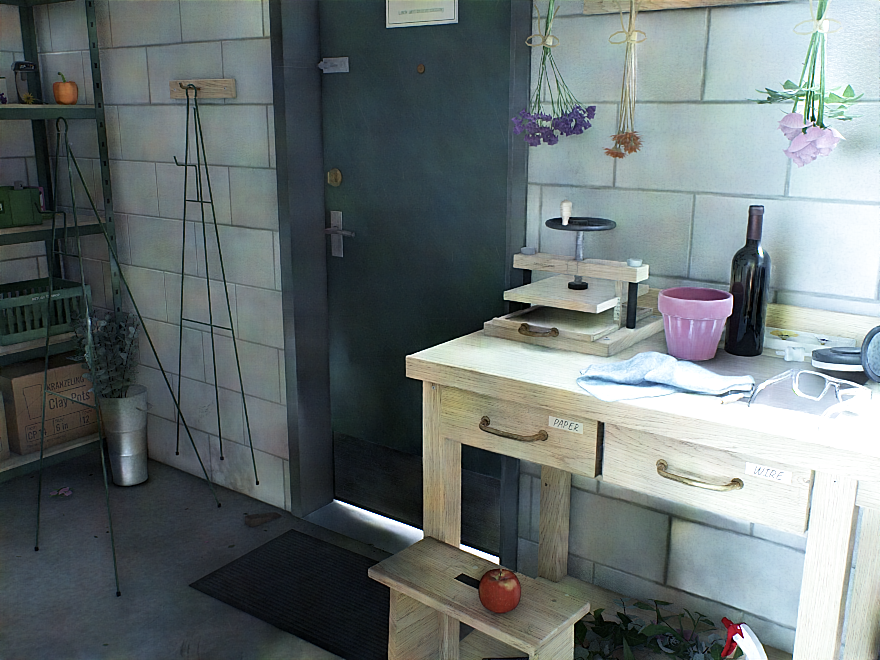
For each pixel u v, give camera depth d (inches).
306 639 91.20
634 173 80.33
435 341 106.32
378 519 117.91
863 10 66.59
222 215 116.40
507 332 73.34
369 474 117.91
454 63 96.62
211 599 98.92
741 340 67.93
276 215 110.13
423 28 98.16
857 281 70.72
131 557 108.19
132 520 117.95
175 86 115.65
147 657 88.42
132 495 125.61
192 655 88.75
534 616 61.03
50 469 134.67
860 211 69.54
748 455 54.36
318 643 90.52
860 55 67.32
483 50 94.08
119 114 125.54
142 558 107.95
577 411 60.11
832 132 57.02
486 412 66.09
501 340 73.36
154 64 118.56
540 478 93.71
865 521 71.23
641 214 80.73
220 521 117.70
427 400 70.35
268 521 117.72
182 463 133.77
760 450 52.86
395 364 111.05
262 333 116.35
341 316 115.12
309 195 110.28
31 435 126.41
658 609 81.38
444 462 70.61
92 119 129.77
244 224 114.12
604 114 80.93
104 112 127.62
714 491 56.21
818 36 56.83
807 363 66.61
